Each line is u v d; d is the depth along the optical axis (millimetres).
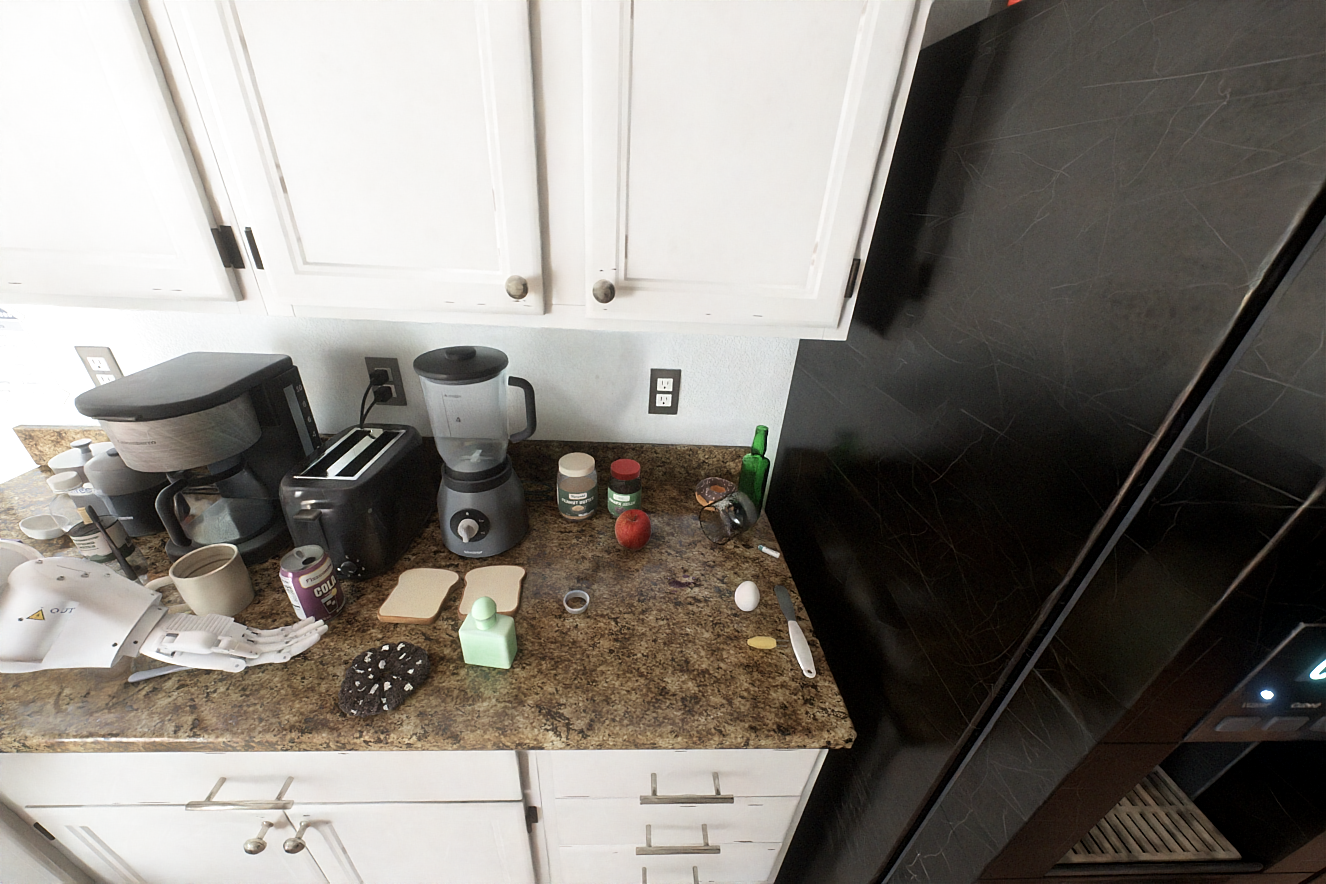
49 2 493
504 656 677
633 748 628
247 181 569
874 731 661
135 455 703
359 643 716
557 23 523
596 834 790
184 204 578
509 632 673
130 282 619
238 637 577
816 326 681
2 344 968
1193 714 340
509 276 632
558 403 1073
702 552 940
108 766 650
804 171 591
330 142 560
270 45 516
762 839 819
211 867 817
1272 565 270
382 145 563
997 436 458
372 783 693
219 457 755
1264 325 268
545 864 879
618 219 604
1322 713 341
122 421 676
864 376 718
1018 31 447
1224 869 477
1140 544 329
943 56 556
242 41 512
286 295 633
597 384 1054
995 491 458
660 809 757
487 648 673
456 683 668
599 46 519
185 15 497
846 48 534
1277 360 262
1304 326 252
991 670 457
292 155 565
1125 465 340
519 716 631
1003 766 439
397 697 629
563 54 536
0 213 583
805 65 540
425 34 516
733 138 571
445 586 809
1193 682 321
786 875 978
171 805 716
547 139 575
